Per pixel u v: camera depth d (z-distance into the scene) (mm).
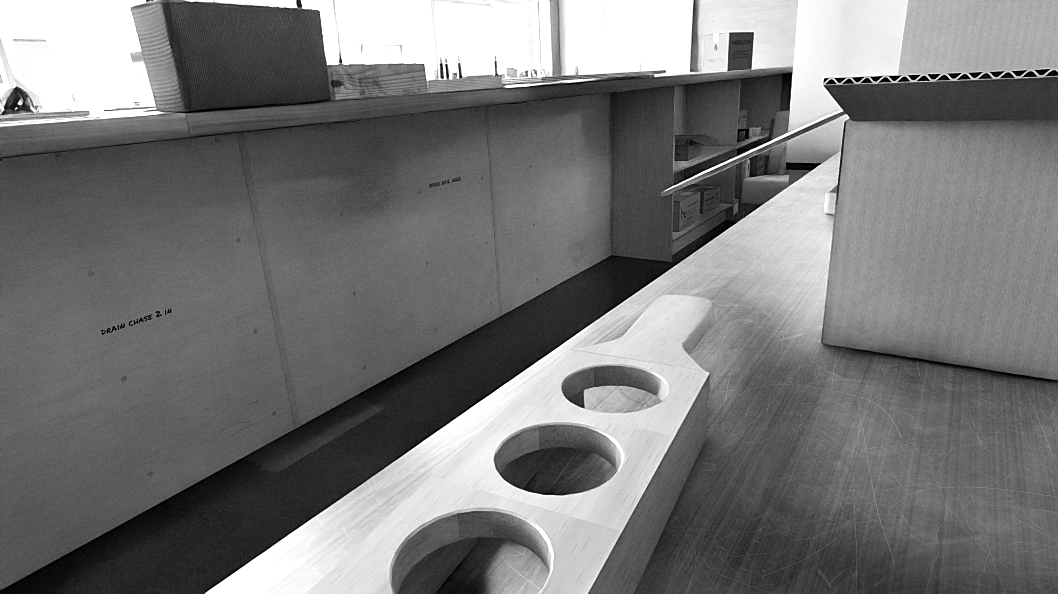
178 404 1847
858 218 444
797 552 280
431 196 2613
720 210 4607
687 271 679
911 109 363
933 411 385
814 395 412
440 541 252
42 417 1565
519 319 3102
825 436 366
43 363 1551
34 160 1479
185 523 1754
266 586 278
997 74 272
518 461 325
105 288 1643
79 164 1556
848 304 465
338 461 2005
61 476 1619
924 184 417
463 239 2824
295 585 278
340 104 1581
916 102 339
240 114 1368
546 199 3350
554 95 2382
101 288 1635
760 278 643
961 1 679
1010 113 359
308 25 1454
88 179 1576
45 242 1520
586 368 369
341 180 2222
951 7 685
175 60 1229
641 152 3781
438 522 249
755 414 393
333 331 2286
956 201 410
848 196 443
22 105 3231
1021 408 383
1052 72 262
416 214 2555
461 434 390
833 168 1276
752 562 276
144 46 1267
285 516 1759
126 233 1666
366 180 2315
